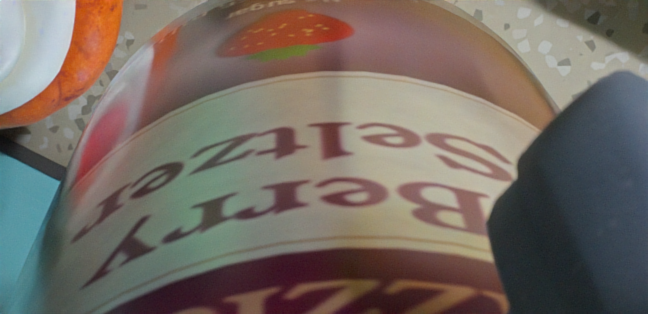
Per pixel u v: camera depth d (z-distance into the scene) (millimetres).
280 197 95
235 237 90
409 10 150
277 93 118
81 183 124
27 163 361
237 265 85
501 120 120
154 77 141
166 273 88
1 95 305
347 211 91
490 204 96
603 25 348
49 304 96
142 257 93
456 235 89
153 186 106
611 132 66
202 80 129
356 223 89
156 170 109
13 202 341
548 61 352
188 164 107
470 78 130
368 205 92
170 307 83
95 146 134
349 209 92
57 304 95
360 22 140
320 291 80
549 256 63
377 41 134
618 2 345
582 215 62
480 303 80
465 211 94
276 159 102
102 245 100
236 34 141
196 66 135
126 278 90
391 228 89
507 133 117
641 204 60
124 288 89
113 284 91
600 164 64
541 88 153
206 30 148
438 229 89
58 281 100
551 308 61
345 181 97
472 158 105
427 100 118
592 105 69
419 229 89
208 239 91
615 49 349
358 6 147
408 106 115
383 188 95
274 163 102
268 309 79
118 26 317
